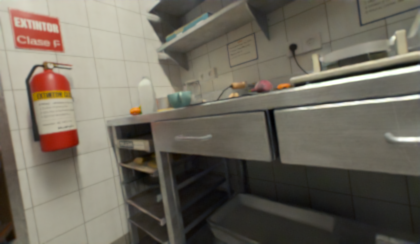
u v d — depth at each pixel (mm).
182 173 1496
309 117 381
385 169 312
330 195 1003
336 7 890
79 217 1052
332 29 911
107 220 1155
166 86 1591
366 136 323
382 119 307
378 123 311
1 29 899
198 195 1060
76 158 1069
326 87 355
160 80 1552
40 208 937
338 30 895
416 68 276
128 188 1196
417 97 278
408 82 282
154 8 1422
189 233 1281
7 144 875
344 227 862
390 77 295
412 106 282
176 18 1591
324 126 365
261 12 1071
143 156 1264
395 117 296
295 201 1136
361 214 920
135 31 1426
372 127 316
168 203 846
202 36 1306
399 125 294
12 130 892
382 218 868
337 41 903
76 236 1033
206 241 909
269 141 457
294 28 1025
